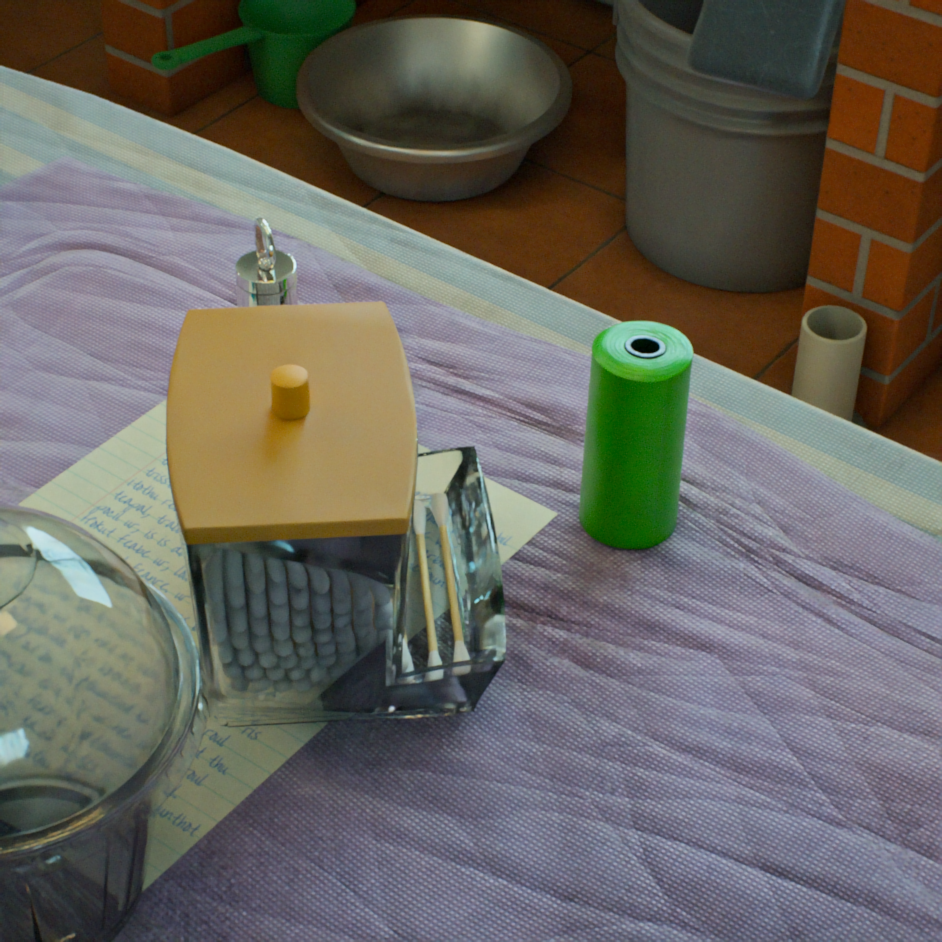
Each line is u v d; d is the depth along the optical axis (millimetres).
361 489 512
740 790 536
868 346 2004
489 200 2347
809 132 2072
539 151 2426
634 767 542
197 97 2489
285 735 548
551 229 2305
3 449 634
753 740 550
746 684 565
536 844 522
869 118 1868
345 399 538
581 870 516
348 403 537
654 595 590
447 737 549
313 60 2374
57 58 2570
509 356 672
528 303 696
